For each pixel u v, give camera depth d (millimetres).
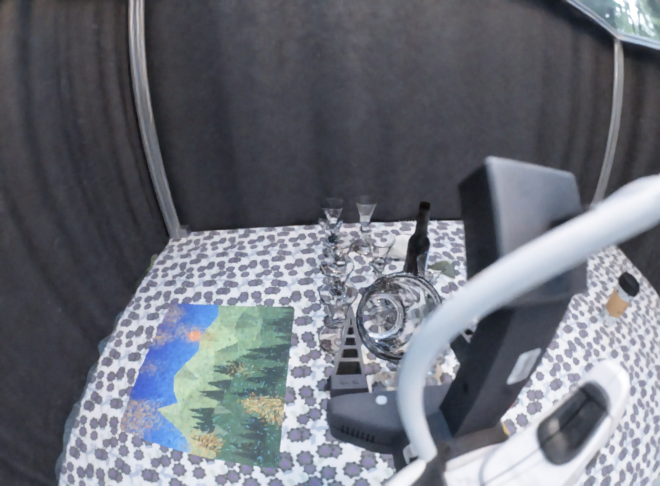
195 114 743
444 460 78
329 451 374
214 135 787
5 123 200
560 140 766
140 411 401
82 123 455
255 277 750
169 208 863
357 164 851
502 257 63
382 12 576
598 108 652
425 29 607
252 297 687
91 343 483
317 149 841
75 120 424
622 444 197
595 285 610
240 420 418
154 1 481
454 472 69
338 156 838
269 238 908
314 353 547
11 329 238
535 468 50
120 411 390
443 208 950
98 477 246
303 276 748
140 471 293
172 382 471
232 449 368
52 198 387
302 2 565
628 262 671
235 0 532
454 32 595
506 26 553
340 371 177
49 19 189
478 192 73
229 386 477
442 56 648
